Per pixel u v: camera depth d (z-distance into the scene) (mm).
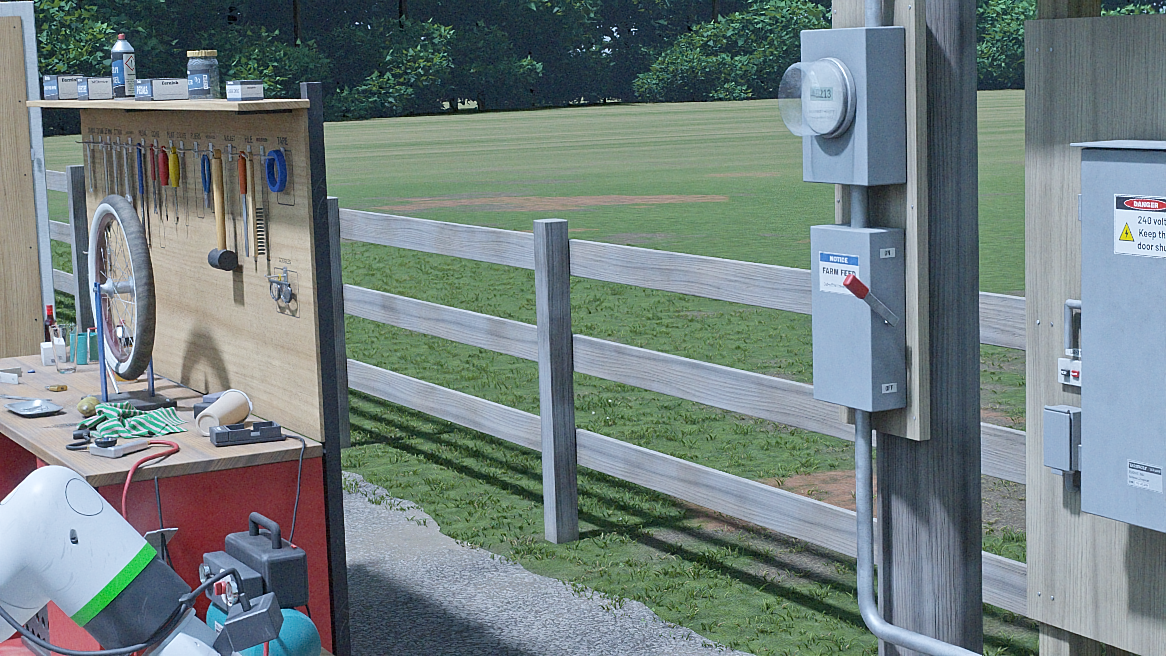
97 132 6384
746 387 6392
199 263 5578
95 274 5632
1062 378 3964
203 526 4725
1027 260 4039
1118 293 3639
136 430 5046
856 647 6046
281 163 4850
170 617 1939
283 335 5026
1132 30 3721
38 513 1892
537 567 7132
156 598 1919
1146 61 3697
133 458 4746
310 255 4803
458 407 8372
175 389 5758
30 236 7331
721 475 6578
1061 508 4021
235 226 5273
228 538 4542
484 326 8071
